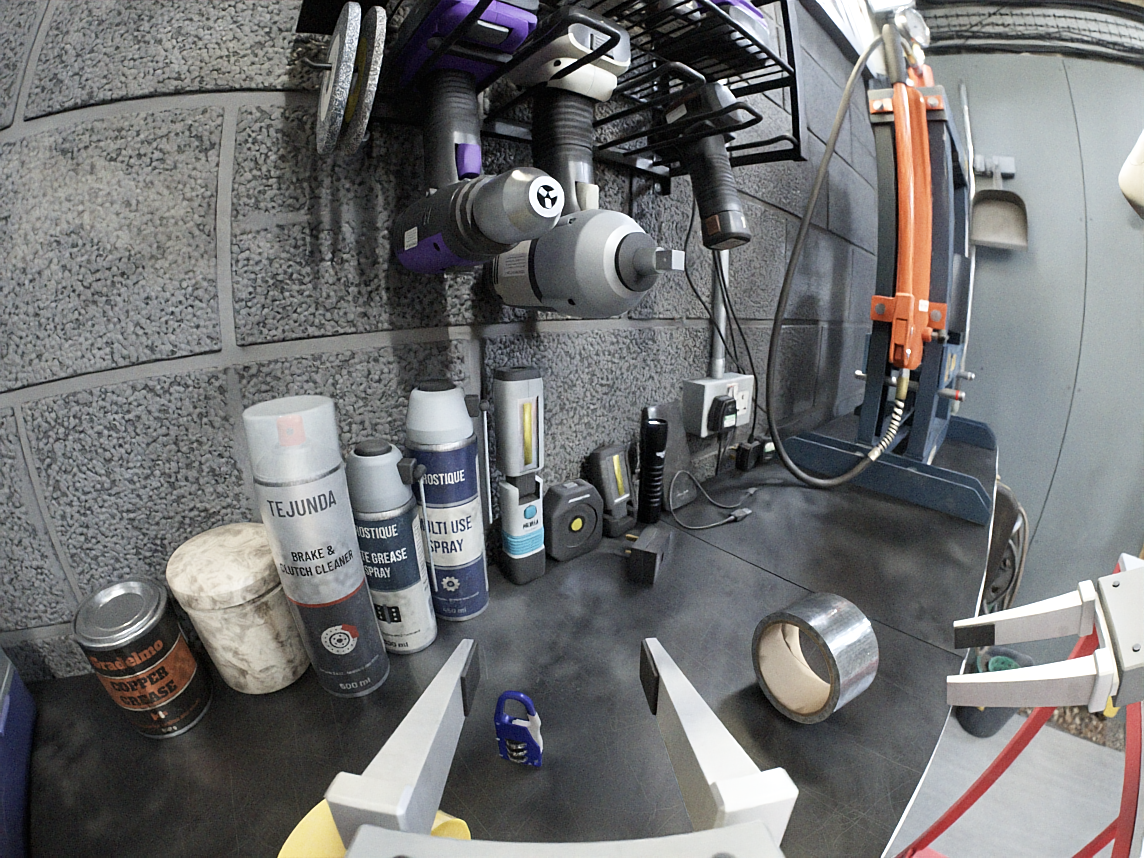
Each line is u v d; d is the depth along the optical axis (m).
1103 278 0.772
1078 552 0.926
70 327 0.207
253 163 0.279
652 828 0.201
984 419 1.243
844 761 0.227
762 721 0.279
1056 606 0.168
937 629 0.338
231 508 0.328
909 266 0.531
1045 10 0.552
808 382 1.009
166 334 0.267
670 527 0.588
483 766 0.248
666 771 0.245
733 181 0.425
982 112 0.967
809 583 0.448
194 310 0.279
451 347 0.437
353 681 0.289
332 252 0.344
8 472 0.176
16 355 0.173
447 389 0.361
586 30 0.268
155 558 0.283
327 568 0.264
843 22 0.806
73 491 0.225
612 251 0.289
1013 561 0.976
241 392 0.319
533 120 0.335
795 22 0.348
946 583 0.407
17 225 0.148
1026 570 1.108
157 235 0.243
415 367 0.418
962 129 1.058
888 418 0.913
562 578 0.477
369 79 0.207
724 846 0.066
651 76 0.281
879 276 0.667
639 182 0.539
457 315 0.435
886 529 0.547
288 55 0.261
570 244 0.296
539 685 0.327
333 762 0.230
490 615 0.412
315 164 0.312
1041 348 1.025
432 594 0.396
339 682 0.285
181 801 0.153
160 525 0.285
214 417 0.307
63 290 0.196
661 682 0.154
